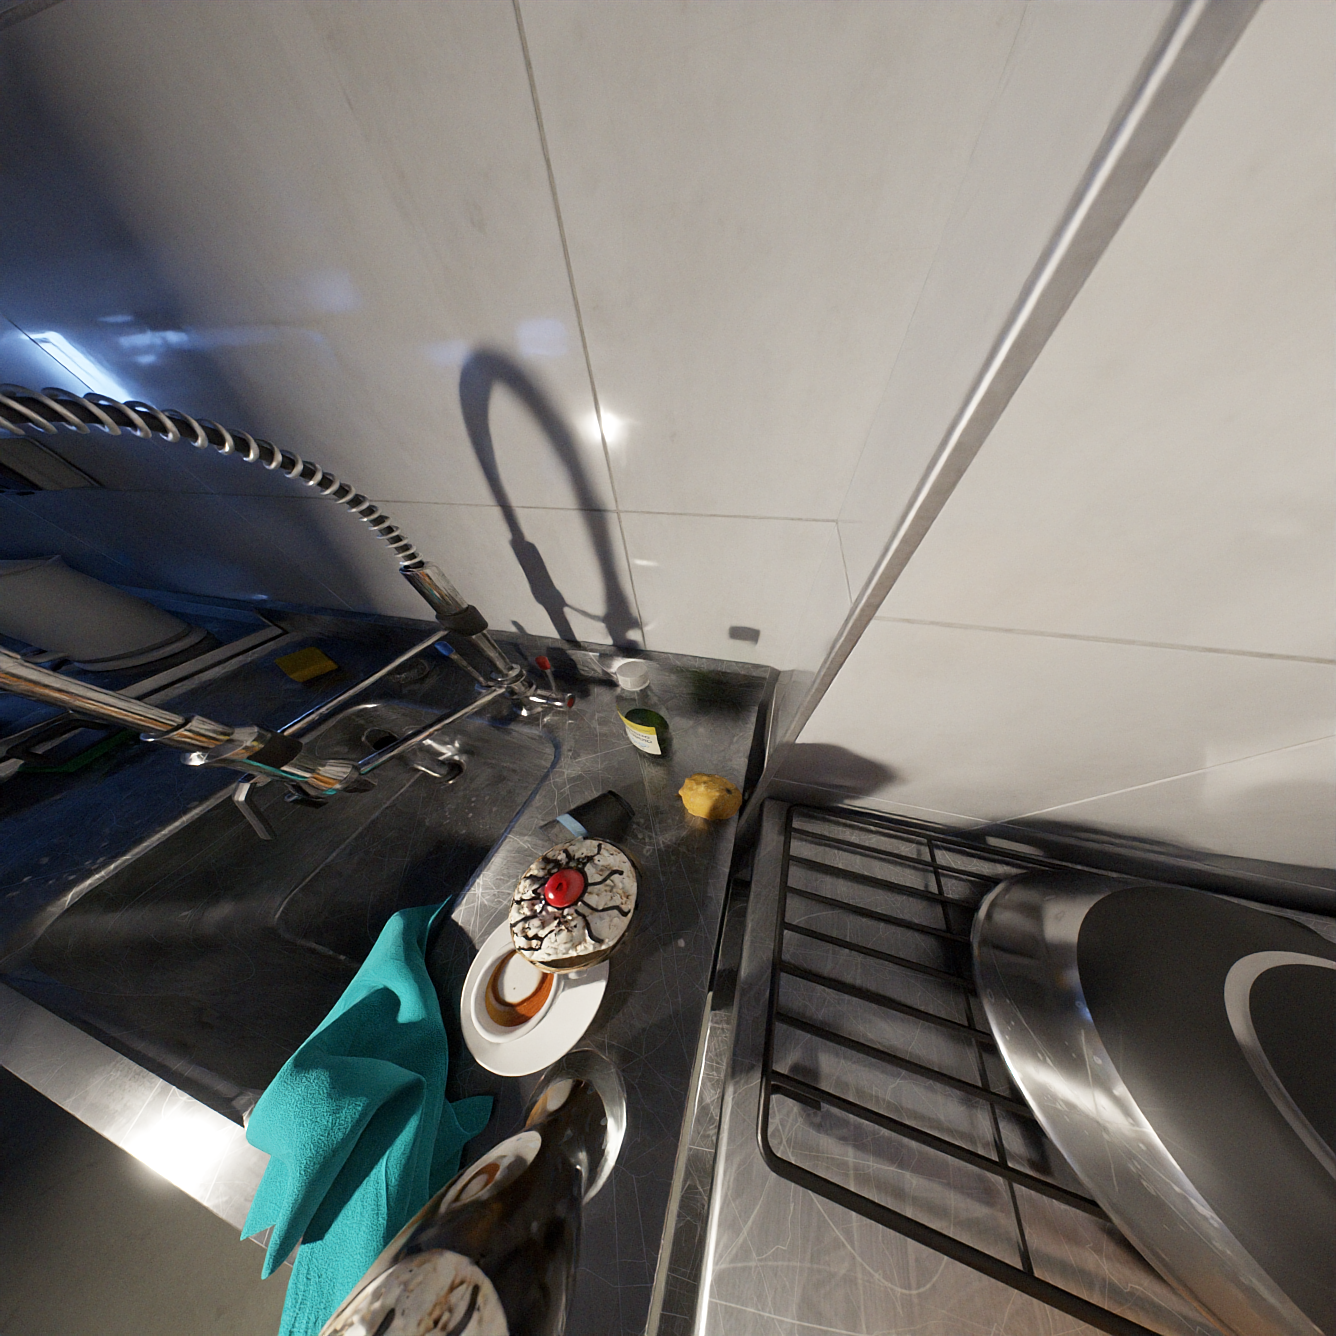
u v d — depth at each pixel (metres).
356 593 0.584
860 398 0.222
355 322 0.253
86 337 0.313
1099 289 0.074
